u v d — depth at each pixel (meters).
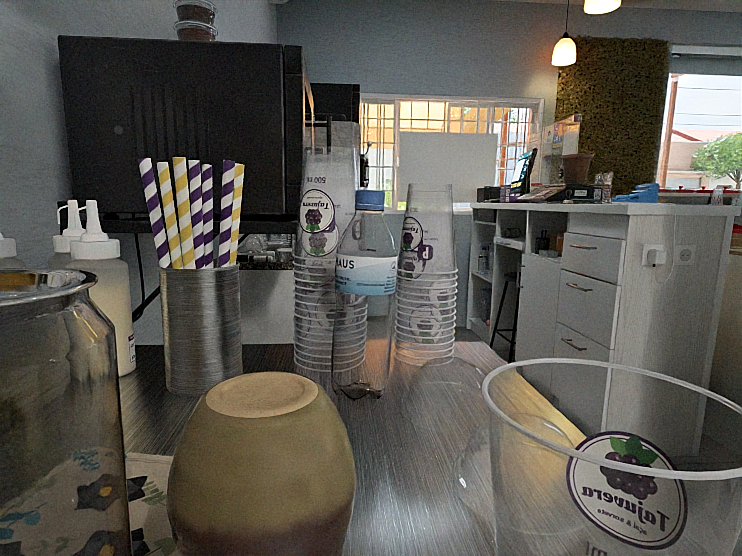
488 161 3.822
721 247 1.836
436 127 4.707
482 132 4.180
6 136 0.610
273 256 1.747
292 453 0.186
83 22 0.797
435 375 0.516
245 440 0.183
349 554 0.252
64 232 0.535
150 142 0.715
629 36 3.718
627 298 1.845
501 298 3.192
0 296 0.115
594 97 3.778
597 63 3.710
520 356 2.784
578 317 2.125
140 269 0.962
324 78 3.598
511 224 3.246
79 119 0.701
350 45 3.570
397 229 3.851
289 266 1.607
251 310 1.624
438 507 0.292
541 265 2.503
